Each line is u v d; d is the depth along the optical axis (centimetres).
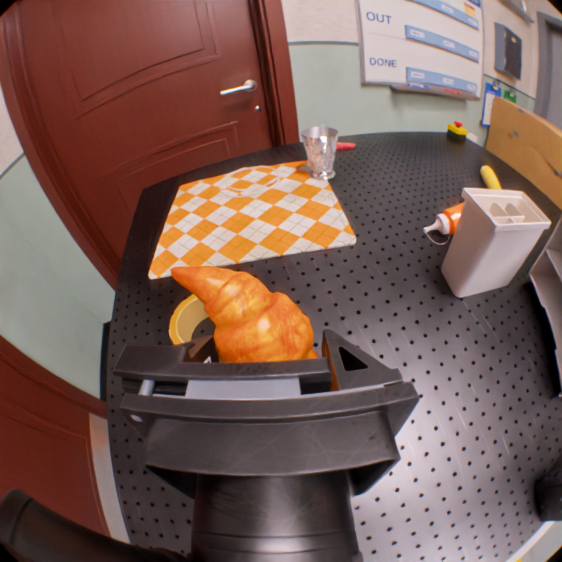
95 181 81.0
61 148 63.1
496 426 21.0
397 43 62.2
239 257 45.8
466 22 46.2
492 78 74.9
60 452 51.8
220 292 12.4
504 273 31.0
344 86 77.4
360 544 15.8
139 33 44.8
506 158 92.5
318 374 8.5
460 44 58.3
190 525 18.8
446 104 89.3
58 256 86.4
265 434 6.8
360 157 68.1
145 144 80.2
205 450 6.2
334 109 84.5
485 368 26.8
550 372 22.0
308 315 37.1
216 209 57.1
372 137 79.2
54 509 29.2
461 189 54.5
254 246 47.2
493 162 66.7
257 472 5.6
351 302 37.5
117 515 57.1
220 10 48.6
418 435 23.8
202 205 59.3
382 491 20.2
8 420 34.4
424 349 30.9
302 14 51.0
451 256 34.6
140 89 62.9
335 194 56.0
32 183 58.5
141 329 38.7
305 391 9.0
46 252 81.7
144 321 39.7
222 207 57.3
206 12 47.7
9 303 54.8
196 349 11.3
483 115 94.8
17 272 62.7
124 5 31.9
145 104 68.3
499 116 86.4
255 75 74.1
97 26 33.7
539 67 52.4
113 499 62.7
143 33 45.5
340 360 12.0
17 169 50.3
